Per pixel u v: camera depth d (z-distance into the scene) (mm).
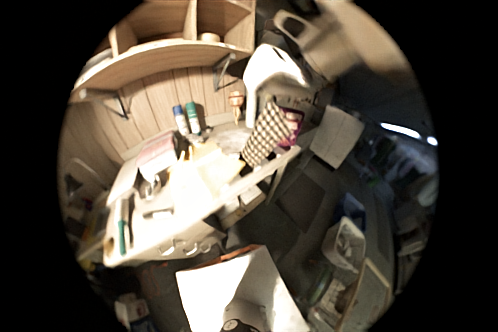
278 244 810
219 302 128
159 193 249
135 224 149
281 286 171
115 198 144
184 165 351
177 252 353
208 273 196
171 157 348
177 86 356
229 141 499
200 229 361
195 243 422
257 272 213
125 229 121
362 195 1173
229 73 497
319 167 1763
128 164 281
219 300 134
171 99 383
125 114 203
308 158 1447
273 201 1192
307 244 773
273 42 413
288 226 949
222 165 363
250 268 223
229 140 509
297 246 774
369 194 1166
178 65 247
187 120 548
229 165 365
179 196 251
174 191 261
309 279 491
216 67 371
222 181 307
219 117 688
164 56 126
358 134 899
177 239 280
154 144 306
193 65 310
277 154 439
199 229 355
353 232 628
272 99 182
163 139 337
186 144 494
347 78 1028
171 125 484
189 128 578
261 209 1110
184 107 476
